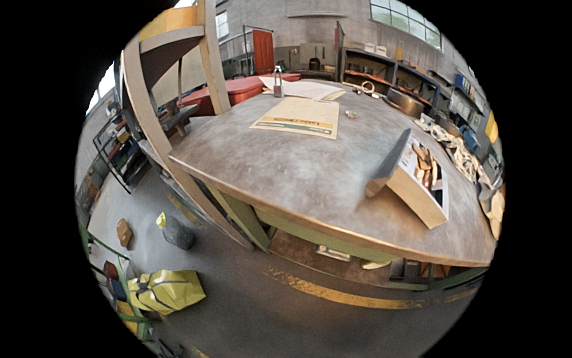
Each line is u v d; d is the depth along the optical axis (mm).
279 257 863
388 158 111
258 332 497
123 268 477
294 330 515
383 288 625
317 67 1939
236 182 139
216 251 876
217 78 257
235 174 147
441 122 266
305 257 683
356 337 410
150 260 705
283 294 694
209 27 120
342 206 116
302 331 507
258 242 593
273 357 349
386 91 1754
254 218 476
